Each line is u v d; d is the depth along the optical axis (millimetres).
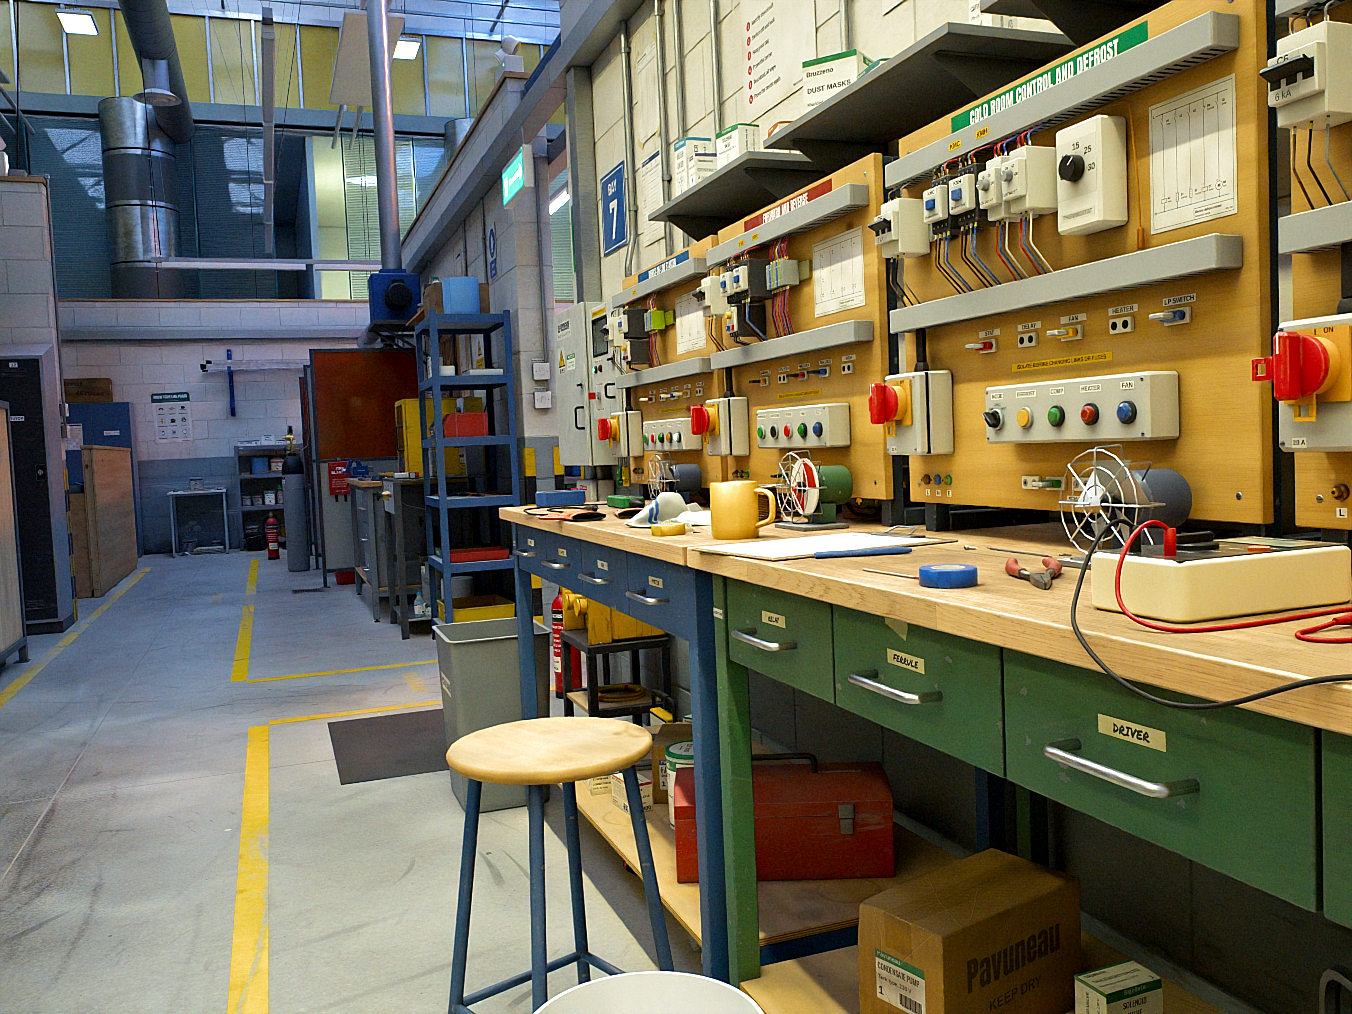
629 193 3888
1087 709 947
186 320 13166
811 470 1959
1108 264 1332
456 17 16074
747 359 2339
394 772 3672
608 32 3961
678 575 1891
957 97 2039
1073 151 1369
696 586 1808
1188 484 1260
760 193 2767
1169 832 867
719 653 1719
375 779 3617
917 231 1729
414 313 8763
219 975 2289
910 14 2237
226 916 2585
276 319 13516
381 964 2307
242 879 2807
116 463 10312
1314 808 745
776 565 1441
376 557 7010
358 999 2163
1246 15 1174
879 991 1545
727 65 3098
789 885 2093
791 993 1686
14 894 2776
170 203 15030
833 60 2207
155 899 2704
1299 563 938
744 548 1635
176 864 2934
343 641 6354
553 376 5867
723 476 2619
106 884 2815
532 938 1540
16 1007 2191
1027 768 1029
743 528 1833
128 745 4205
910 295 1812
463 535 7217
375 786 3547
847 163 2322
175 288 15078
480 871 2793
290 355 13586
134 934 2508
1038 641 948
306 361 13256
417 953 2350
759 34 2886
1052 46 1787
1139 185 1330
